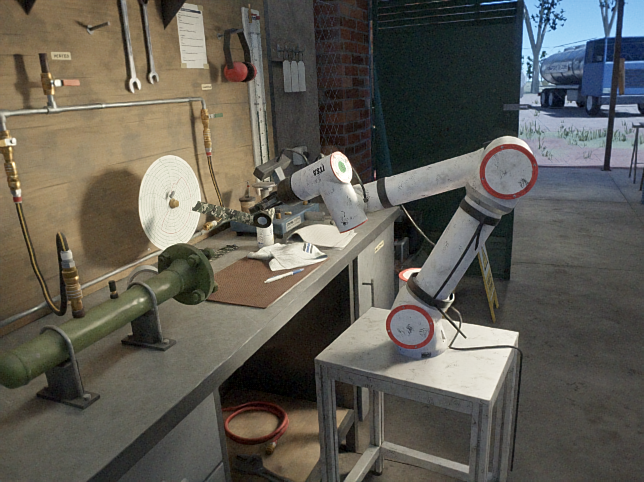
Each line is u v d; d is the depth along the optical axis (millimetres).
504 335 1472
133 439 793
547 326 2931
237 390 2104
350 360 1384
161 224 1465
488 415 1189
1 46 1116
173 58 1657
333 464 1494
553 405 2213
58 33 1250
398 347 1410
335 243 1723
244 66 1834
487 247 3630
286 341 2015
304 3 2587
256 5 2104
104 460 747
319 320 1926
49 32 1226
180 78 1698
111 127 1437
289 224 1863
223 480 1070
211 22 1830
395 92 3619
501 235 3562
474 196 1097
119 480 784
